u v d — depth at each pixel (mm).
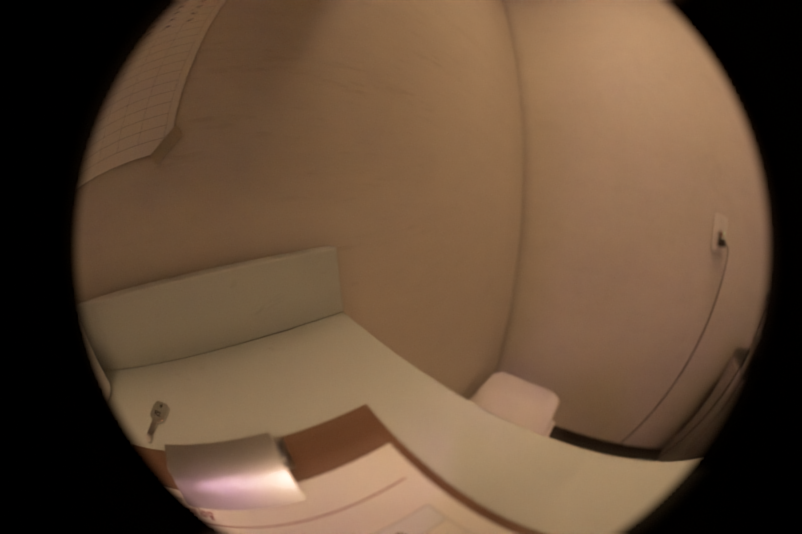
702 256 247
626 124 378
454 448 90
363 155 257
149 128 57
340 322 225
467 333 550
